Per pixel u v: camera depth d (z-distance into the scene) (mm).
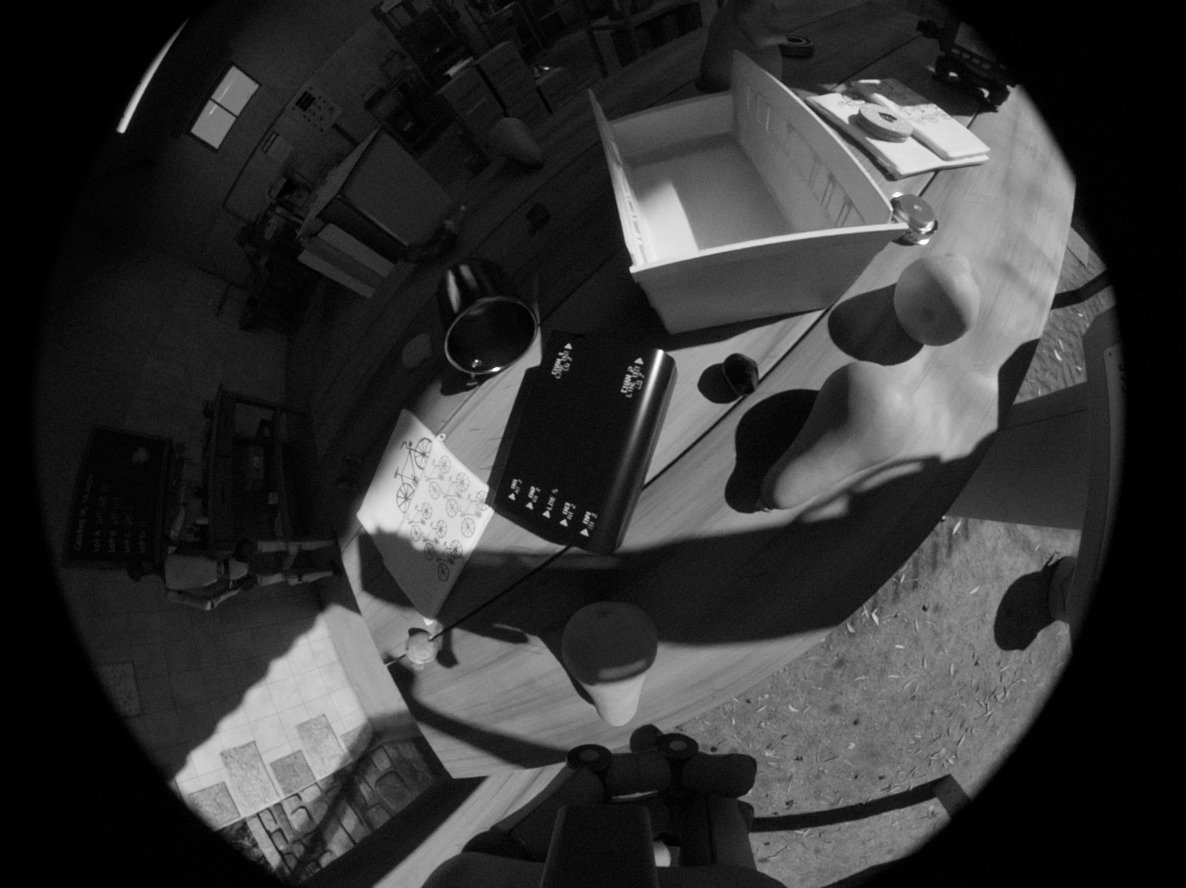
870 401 121
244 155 1679
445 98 989
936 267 110
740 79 182
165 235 1468
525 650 231
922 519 134
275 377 2625
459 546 260
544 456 206
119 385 892
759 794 532
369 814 747
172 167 1102
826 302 182
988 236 120
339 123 2191
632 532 221
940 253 147
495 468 281
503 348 302
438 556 269
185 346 1631
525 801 277
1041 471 108
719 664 172
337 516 388
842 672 583
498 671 236
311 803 591
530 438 213
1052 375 364
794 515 178
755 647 165
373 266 961
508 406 289
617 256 277
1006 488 157
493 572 260
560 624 226
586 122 354
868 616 601
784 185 198
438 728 246
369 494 338
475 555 271
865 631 591
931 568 538
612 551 189
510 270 331
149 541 779
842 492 166
